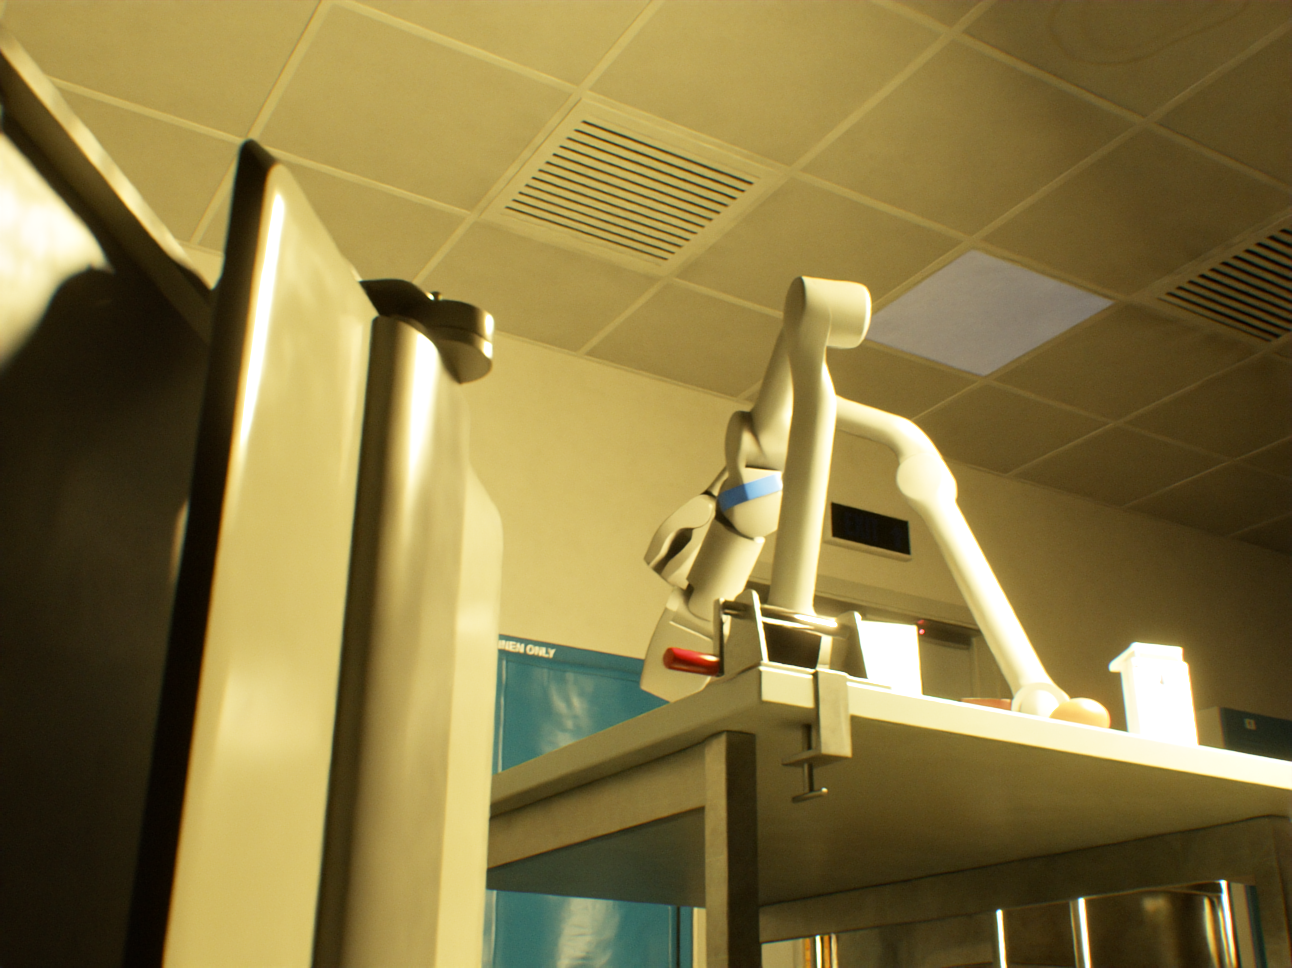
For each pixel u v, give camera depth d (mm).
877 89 3337
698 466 4662
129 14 3132
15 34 3195
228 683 426
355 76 3314
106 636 557
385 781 523
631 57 3244
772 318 4318
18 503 500
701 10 3101
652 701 3557
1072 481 5423
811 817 1539
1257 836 1497
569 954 3232
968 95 3353
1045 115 3418
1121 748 1286
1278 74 3273
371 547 543
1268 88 3318
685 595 1663
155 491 602
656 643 1660
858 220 3833
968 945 2010
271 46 3223
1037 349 4471
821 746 1113
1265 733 4960
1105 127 3457
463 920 672
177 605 412
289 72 3298
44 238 524
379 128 3491
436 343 613
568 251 3989
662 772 1264
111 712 558
